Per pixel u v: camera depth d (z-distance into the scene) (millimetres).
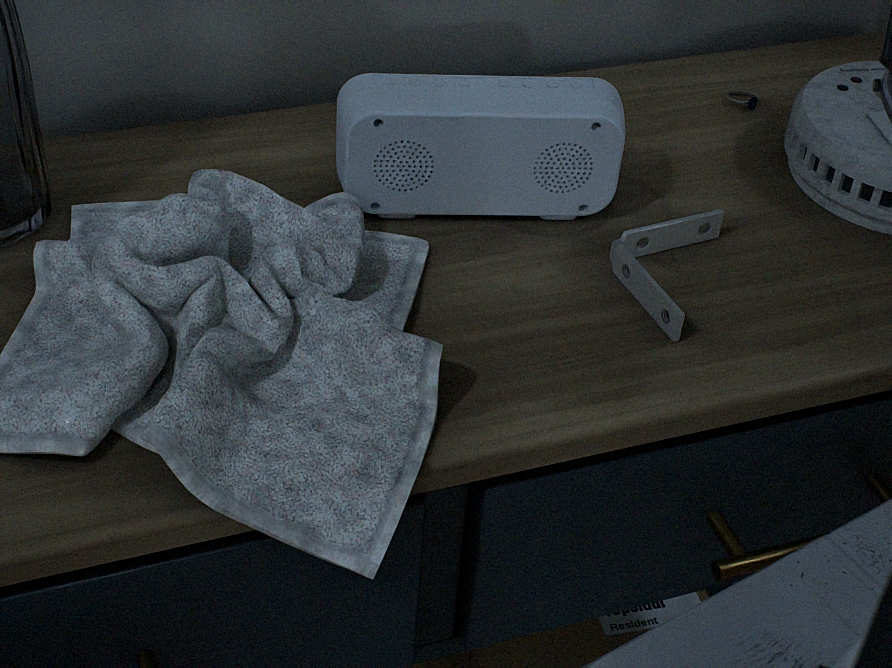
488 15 849
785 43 947
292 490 577
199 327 614
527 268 710
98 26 766
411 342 613
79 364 606
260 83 824
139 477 580
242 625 625
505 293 693
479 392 634
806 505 724
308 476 582
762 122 838
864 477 726
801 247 739
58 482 575
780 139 824
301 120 806
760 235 746
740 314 692
